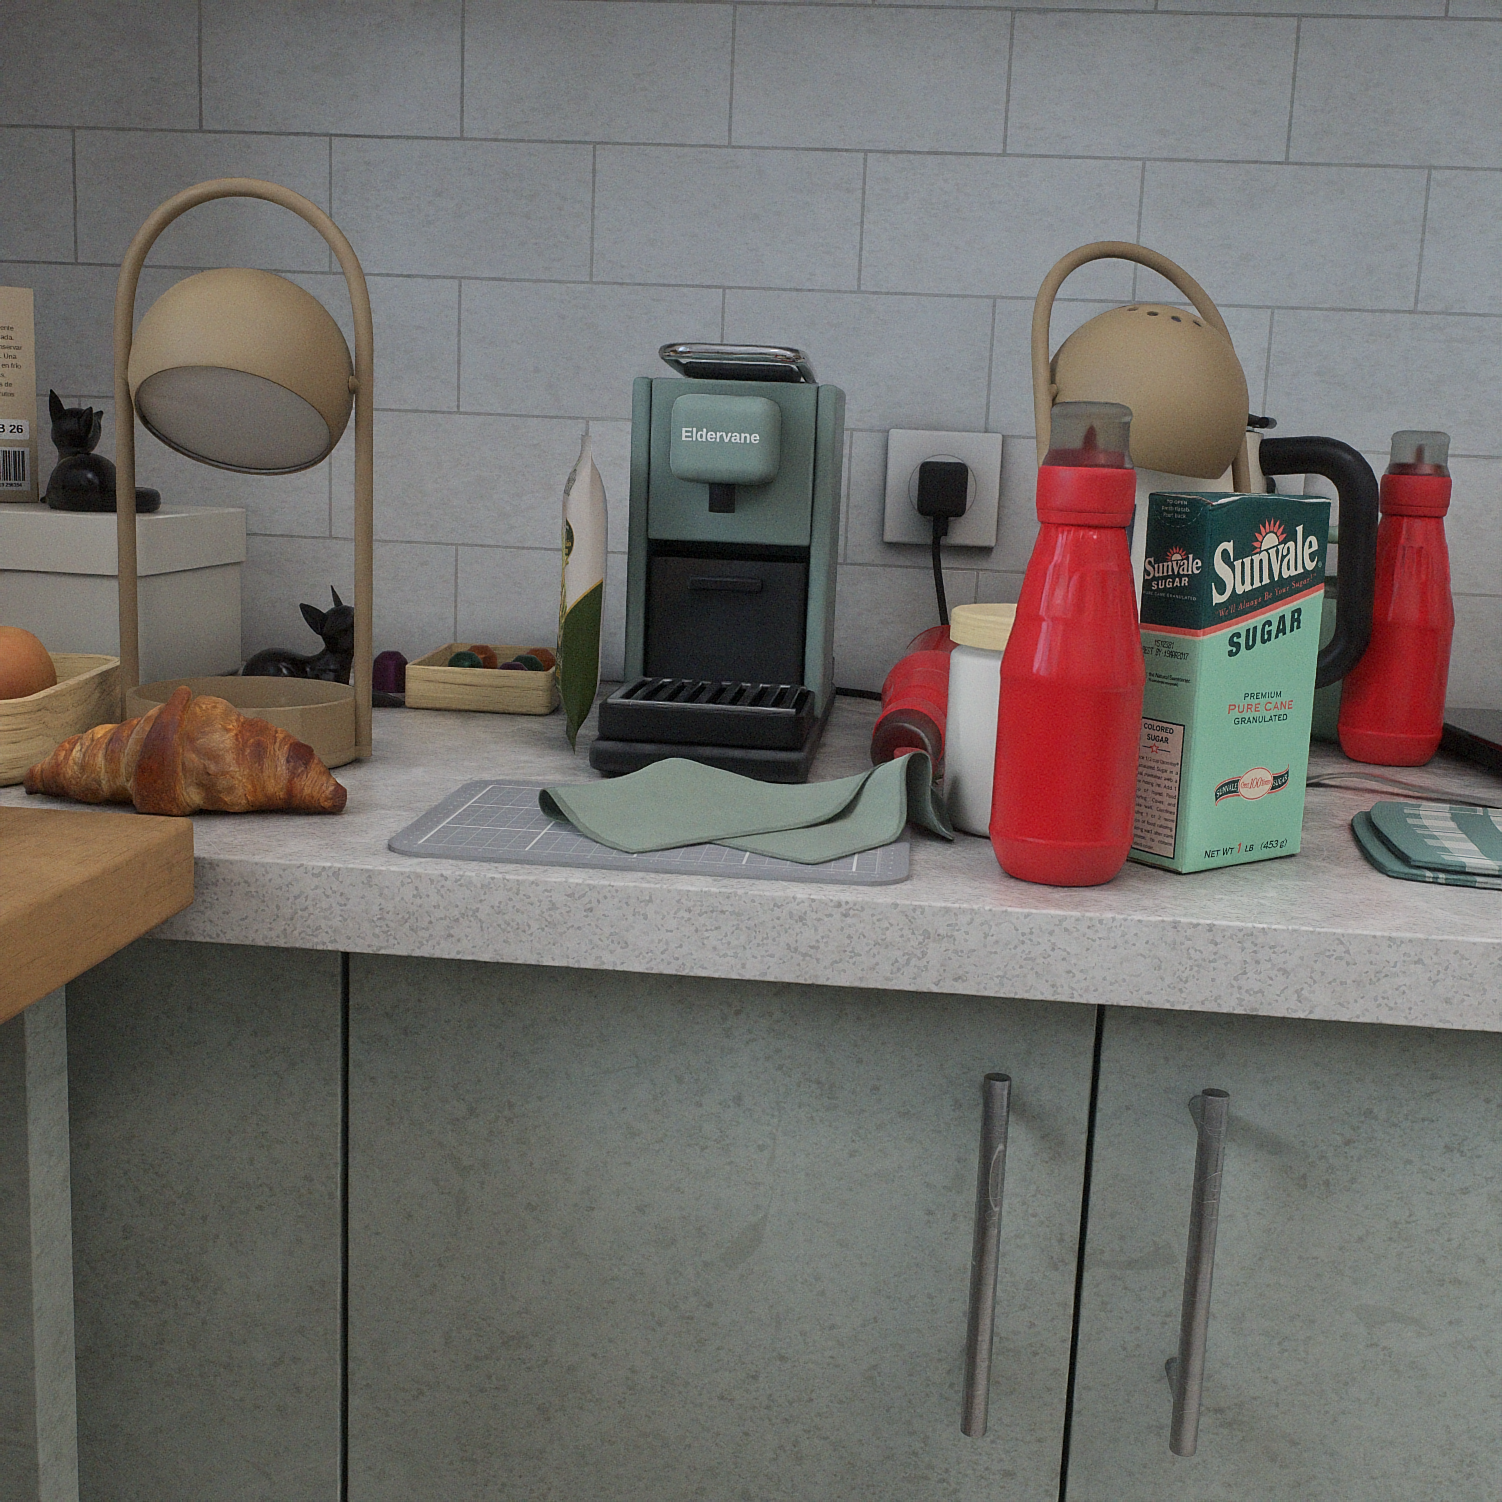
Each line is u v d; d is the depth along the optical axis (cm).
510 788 95.4
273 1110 85.3
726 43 129.7
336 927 79.1
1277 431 130.7
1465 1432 82.4
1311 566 85.3
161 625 121.3
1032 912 76.0
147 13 133.3
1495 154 126.1
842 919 76.9
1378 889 82.3
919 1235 83.3
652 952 77.9
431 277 134.7
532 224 133.3
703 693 103.4
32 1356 78.8
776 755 98.9
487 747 108.4
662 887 77.4
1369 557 111.3
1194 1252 77.7
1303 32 125.9
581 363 134.7
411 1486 88.0
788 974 77.5
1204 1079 80.7
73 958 67.0
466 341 135.2
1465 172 126.5
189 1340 87.8
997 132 129.0
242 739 86.7
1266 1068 80.3
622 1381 86.0
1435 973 74.8
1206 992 75.9
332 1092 84.8
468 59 131.7
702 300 133.0
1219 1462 83.8
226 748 85.8
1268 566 83.2
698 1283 84.7
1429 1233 80.9
